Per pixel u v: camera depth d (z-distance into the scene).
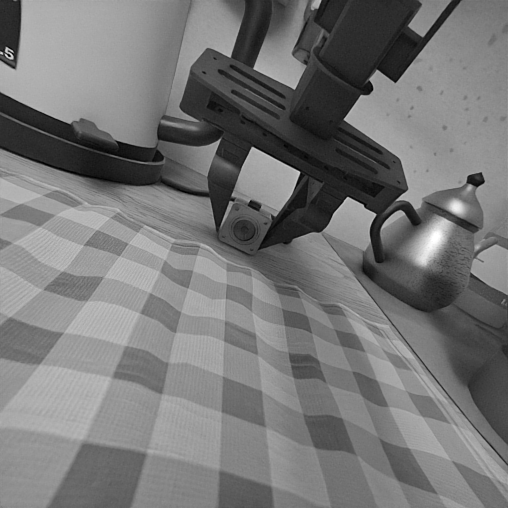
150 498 0.076
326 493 0.098
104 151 0.267
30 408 0.083
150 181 0.314
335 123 0.191
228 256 0.250
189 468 0.085
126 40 0.242
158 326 0.129
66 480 0.075
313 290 0.271
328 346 0.177
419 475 0.128
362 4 0.154
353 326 0.209
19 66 0.227
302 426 0.120
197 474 0.084
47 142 0.235
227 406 0.108
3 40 0.224
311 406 0.132
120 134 0.269
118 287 0.136
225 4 0.420
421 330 0.306
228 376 0.120
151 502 0.076
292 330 0.174
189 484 0.082
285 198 0.519
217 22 0.426
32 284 0.122
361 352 0.184
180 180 0.393
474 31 0.453
